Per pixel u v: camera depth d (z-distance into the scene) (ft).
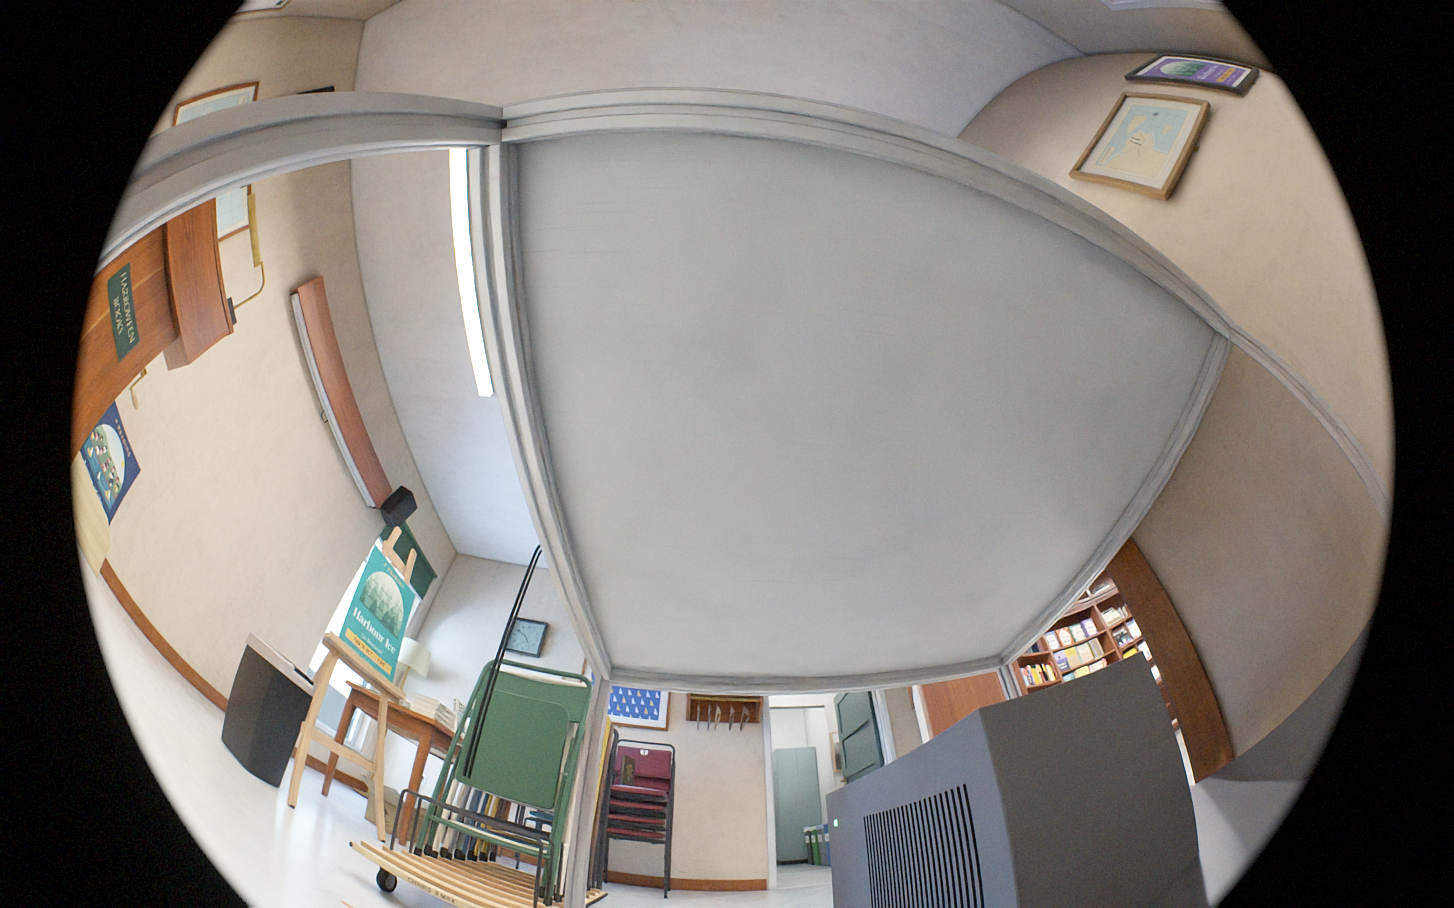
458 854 2.209
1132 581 1.896
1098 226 0.896
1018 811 0.518
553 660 10.232
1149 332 1.179
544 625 11.062
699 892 5.429
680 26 4.455
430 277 6.998
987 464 1.631
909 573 2.084
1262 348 0.736
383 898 0.833
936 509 1.790
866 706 10.560
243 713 1.488
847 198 1.037
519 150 0.911
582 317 1.258
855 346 1.326
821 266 1.168
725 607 2.236
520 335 1.240
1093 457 1.613
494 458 10.009
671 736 8.983
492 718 3.386
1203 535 1.379
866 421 1.503
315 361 5.498
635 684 2.735
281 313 4.386
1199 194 1.280
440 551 11.518
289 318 4.656
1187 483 1.591
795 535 1.872
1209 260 1.332
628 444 1.564
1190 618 1.315
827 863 9.914
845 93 5.234
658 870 5.972
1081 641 10.907
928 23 4.057
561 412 1.475
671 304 1.243
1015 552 2.034
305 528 5.603
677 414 1.486
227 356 3.105
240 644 2.997
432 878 1.276
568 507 1.770
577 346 1.319
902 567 2.047
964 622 2.496
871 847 1.008
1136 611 1.785
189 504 2.266
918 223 1.066
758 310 1.257
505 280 1.059
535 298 1.209
